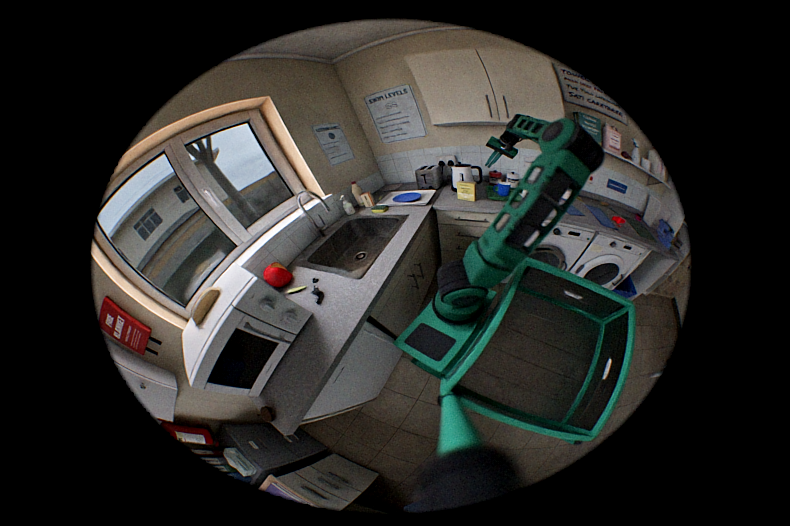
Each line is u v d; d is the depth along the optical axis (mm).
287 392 320
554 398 169
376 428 671
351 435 626
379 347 715
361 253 997
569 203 162
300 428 654
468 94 365
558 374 220
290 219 789
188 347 208
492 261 279
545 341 311
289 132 543
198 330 253
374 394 805
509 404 222
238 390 237
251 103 259
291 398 303
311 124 618
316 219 941
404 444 527
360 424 710
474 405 178
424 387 885
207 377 168
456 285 356
